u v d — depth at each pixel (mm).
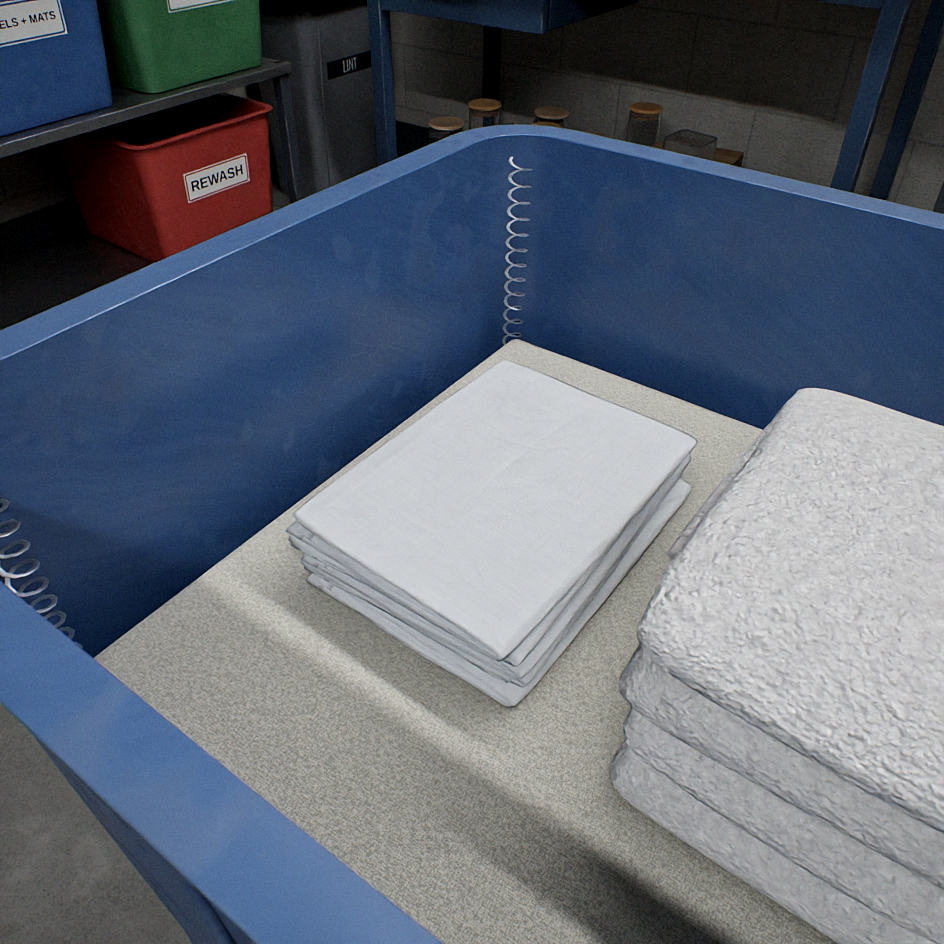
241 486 583
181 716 449
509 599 447
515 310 785
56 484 456
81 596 499
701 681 317
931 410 605
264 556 545
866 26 1847
